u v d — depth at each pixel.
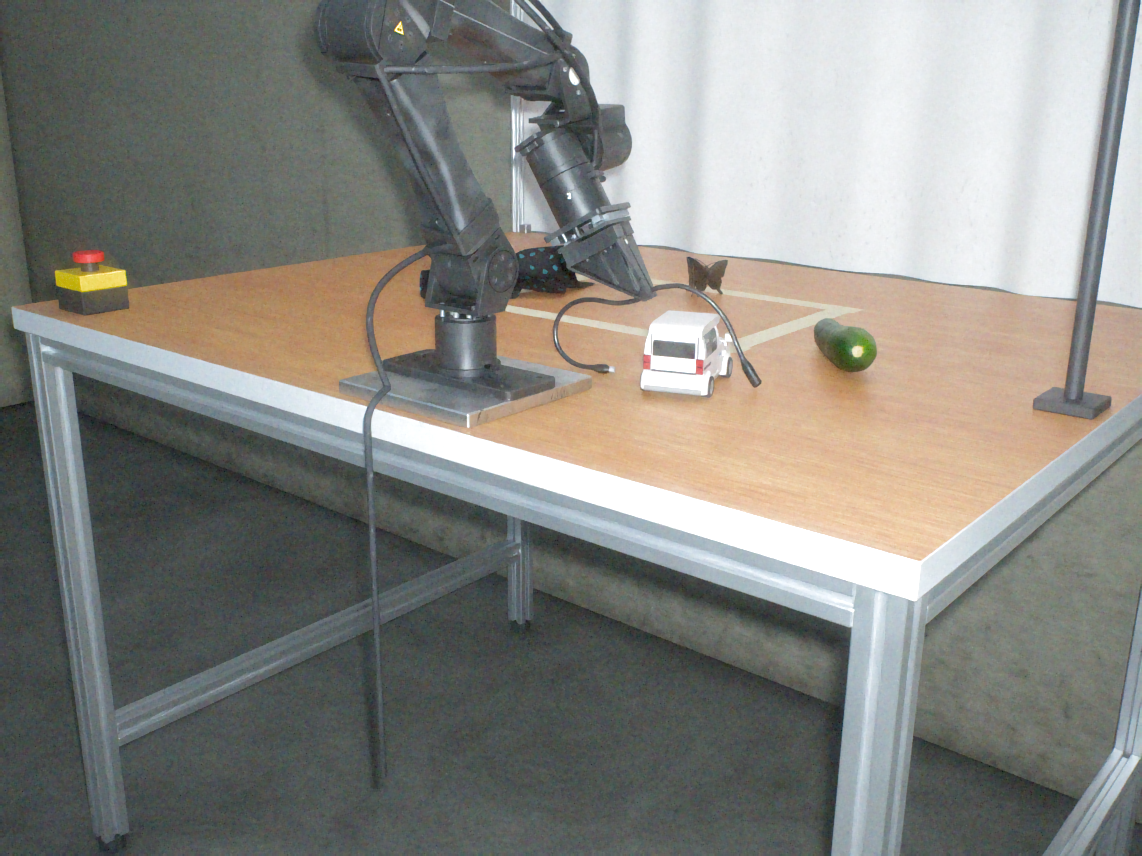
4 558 2.972
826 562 0.858
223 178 3.290
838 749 2.174
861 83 1.875
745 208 2.071
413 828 1.938
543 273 1.716
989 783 2.075
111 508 3.311
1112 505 1.874
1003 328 1.540
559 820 1.962
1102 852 1.838
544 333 1.486
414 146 1.040
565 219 1.241
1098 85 1.653
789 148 1.999
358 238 2.960
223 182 3.294
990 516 0.913
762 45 1.978
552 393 1.180
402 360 1.244
